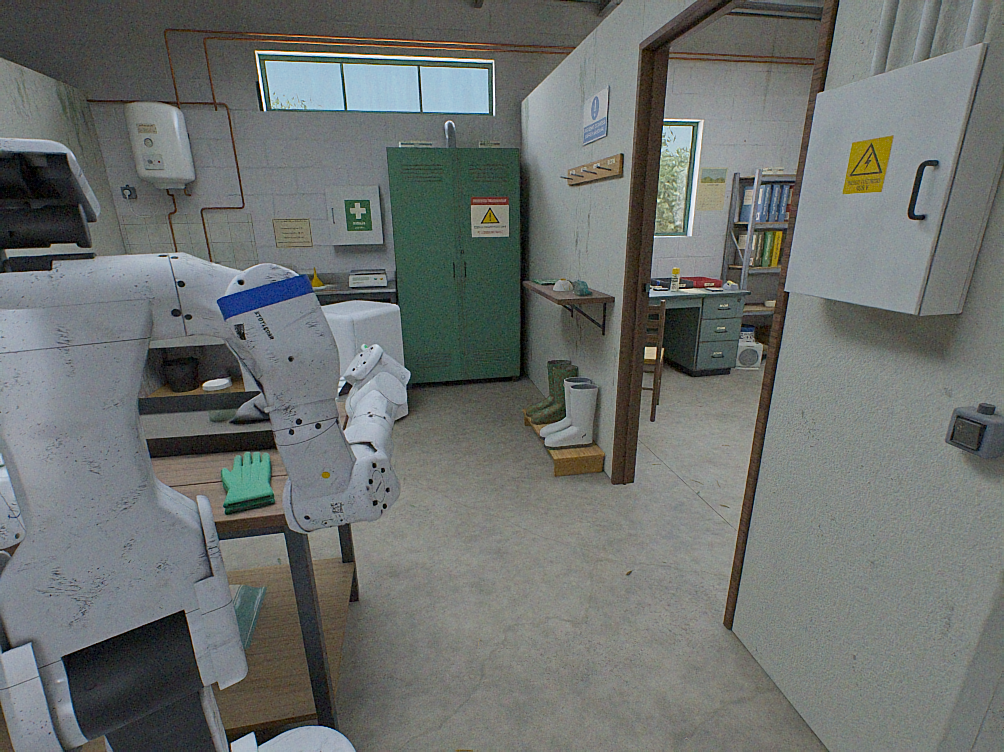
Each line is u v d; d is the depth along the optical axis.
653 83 2.023
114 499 0.543
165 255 0.568
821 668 1.306
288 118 3.740
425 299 3.899
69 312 0.501
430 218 3.720
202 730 0.671
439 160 3.608
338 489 0.650
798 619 1.376
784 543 1.408
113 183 3.658
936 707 1.012
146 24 3.411
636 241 2.227
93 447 0.526
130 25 3.397
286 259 4.038
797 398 1.322
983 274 0.874
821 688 1.311
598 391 2.758
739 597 1.632
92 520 0.534
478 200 3.744
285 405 0.608
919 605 1.032
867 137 0.959
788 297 1.331
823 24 1.147
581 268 2.886
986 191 0.842
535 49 3.905
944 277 0.881
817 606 1.305
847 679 1.226
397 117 3.872
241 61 3.575
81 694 0.540
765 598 1.505
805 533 1.328
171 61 3.500
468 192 3.713
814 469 1.282
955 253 0.869
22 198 0.512
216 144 3.703
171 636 0.593
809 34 4.263
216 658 0.600
